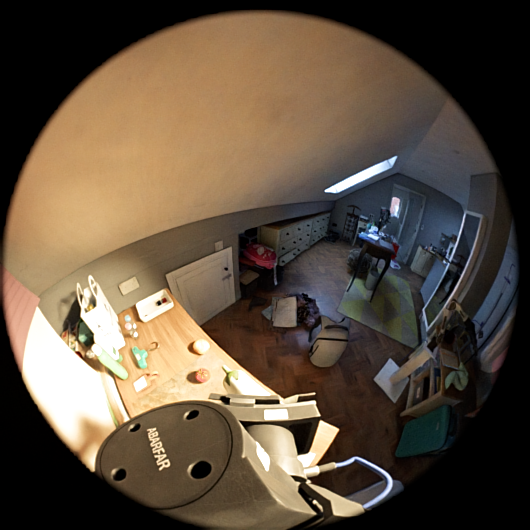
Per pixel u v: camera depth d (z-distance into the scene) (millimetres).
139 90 90
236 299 1917
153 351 549
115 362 367
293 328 1598
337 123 485
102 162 199
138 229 690
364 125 500
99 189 270
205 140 393
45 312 253
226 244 1469
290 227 2339
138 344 557
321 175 1304
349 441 555
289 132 513
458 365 344
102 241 514
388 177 2610
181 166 463
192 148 400
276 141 562
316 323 1313
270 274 2079
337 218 4123
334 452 505
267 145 574
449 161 499
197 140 374
